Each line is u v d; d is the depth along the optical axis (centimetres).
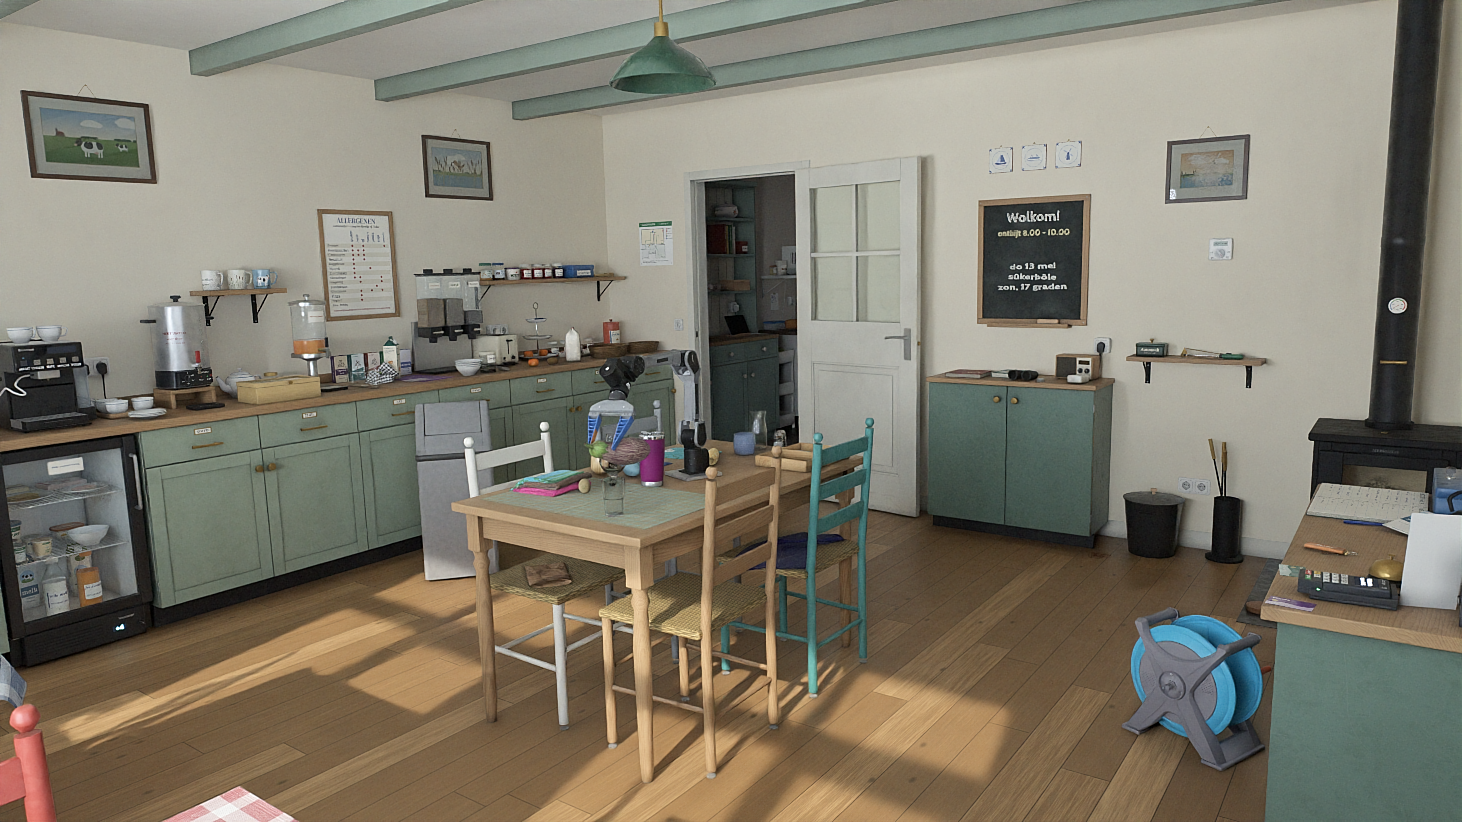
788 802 265.6
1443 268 412.7
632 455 292.9
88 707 334.7
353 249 528.7
